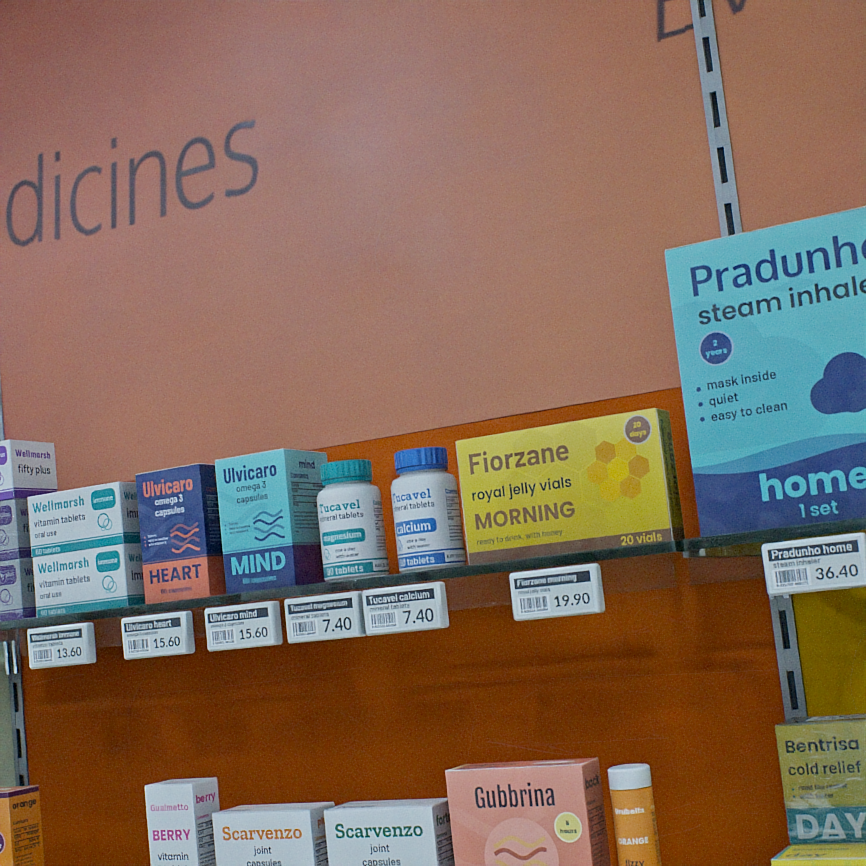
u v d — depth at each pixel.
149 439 1.521
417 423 1.372
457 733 1.334
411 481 1.107
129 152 1.556
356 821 1.112
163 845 1.196
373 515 1.142
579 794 1.031
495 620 1.322
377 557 1.137
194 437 1.494
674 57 1.272
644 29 1.287
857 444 0.951
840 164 1.199
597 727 1.270
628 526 1.025
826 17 1.211
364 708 1.381
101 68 1.581
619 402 1.278
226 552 1.185
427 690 1.351
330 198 1.432
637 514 1.022
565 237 1.311
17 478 1.307
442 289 1.368
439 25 1.385
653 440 1.020
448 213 1.369
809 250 0.973
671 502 1.018
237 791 1.444
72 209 1.589
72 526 1.263
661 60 1.278
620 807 1.017
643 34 1.287
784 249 0.981
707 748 1.223
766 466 0.979
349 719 1.389
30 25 1.634
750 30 1.241
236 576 1.179
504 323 1.335
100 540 1.248
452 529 1.108
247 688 1.446
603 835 1.049
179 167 1.523
